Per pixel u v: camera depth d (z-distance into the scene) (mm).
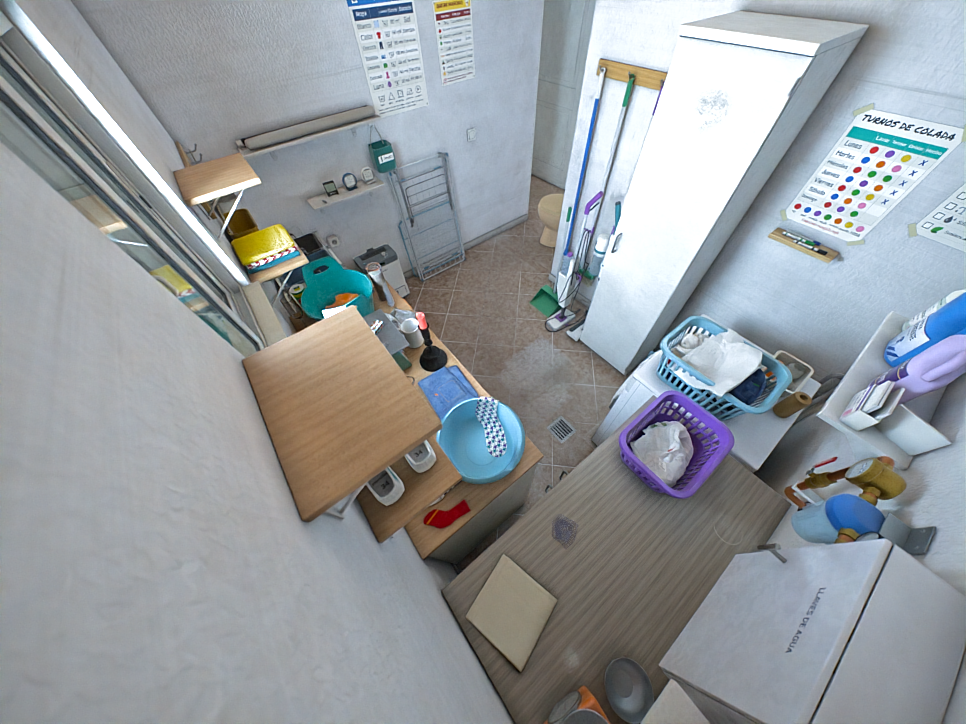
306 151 1994
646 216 1547
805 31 959
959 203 1050
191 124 1615
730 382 1121
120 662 149
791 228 1442
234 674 199
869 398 812
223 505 289
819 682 405
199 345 448
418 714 383
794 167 1330
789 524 980
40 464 169
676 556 984
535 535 1031
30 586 136
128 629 161
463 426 1244
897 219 1178
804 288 1520
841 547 554
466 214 3113
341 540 497
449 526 1055
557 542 1018
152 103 1493
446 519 1061
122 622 160
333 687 276
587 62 1766
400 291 2855
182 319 447
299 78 1759
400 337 1304
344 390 524
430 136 2416
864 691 397
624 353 2188
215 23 1459
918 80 993
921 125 1031
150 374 305
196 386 373
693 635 687
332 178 2183
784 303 1620
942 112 988
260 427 473
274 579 292
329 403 510
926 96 996
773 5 1146
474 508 1086
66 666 131
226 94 1625
